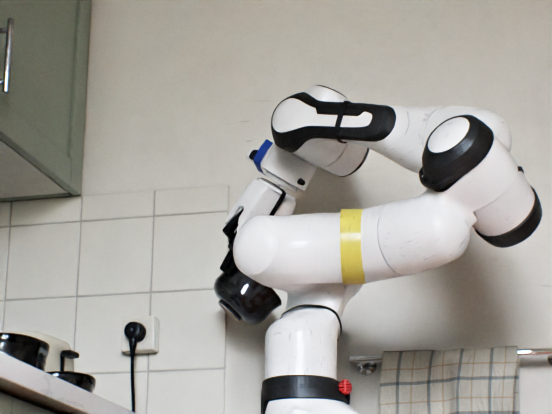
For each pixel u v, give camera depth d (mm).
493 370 2307
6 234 2705
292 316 2058
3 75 2288
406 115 2091
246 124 2644
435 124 2045
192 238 2597
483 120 2000
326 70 2634
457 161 1881
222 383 2495
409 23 2617
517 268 2420
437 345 2417
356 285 2140
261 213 2342
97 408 1887
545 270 2406
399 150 2089
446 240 1904
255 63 2679
